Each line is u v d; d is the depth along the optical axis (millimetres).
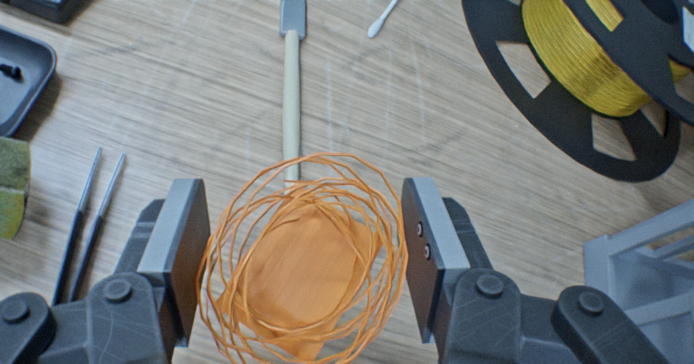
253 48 218
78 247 159
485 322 79
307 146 206
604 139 279
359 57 236
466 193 225
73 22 192
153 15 207
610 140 281
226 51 212
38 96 164
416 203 111
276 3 233
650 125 301
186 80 200
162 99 192
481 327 78
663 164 289
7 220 132
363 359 178
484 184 231
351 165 210
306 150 205
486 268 91
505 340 76
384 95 232
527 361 85
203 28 213
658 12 275
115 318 76
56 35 187
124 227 168
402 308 191
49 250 155
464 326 78
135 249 99
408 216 119
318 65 226
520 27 289
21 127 167
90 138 176
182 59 203
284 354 169
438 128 235
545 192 243
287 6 227
